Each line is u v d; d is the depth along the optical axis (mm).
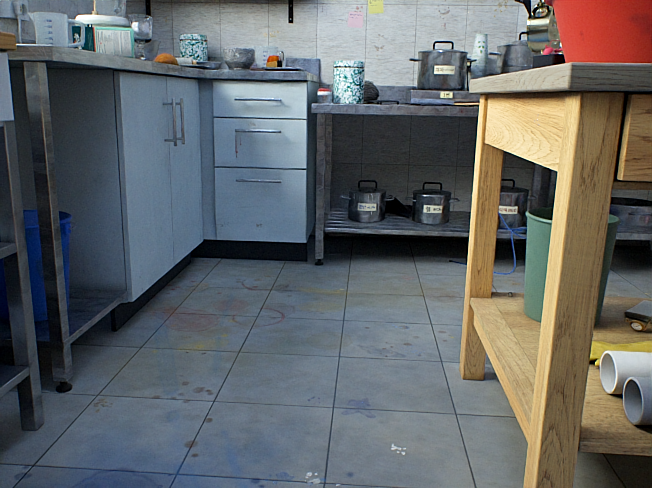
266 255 2807
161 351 1797
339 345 1867
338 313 2141
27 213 1762
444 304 2257
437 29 3031
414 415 1463
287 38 3090
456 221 2931
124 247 1871
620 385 1047
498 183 1522
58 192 1842
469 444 1346
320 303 2241
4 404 1476
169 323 2017
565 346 888
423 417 1454
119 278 1894
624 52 865
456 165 3181
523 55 2594
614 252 3089
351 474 1230
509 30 3008
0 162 1222
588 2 875
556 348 890
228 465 1251
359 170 3222
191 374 1653
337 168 3228
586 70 774
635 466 1276
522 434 1390
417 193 2841
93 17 1926
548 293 909
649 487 1207
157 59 2373
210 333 1939
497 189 1526
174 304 2199
